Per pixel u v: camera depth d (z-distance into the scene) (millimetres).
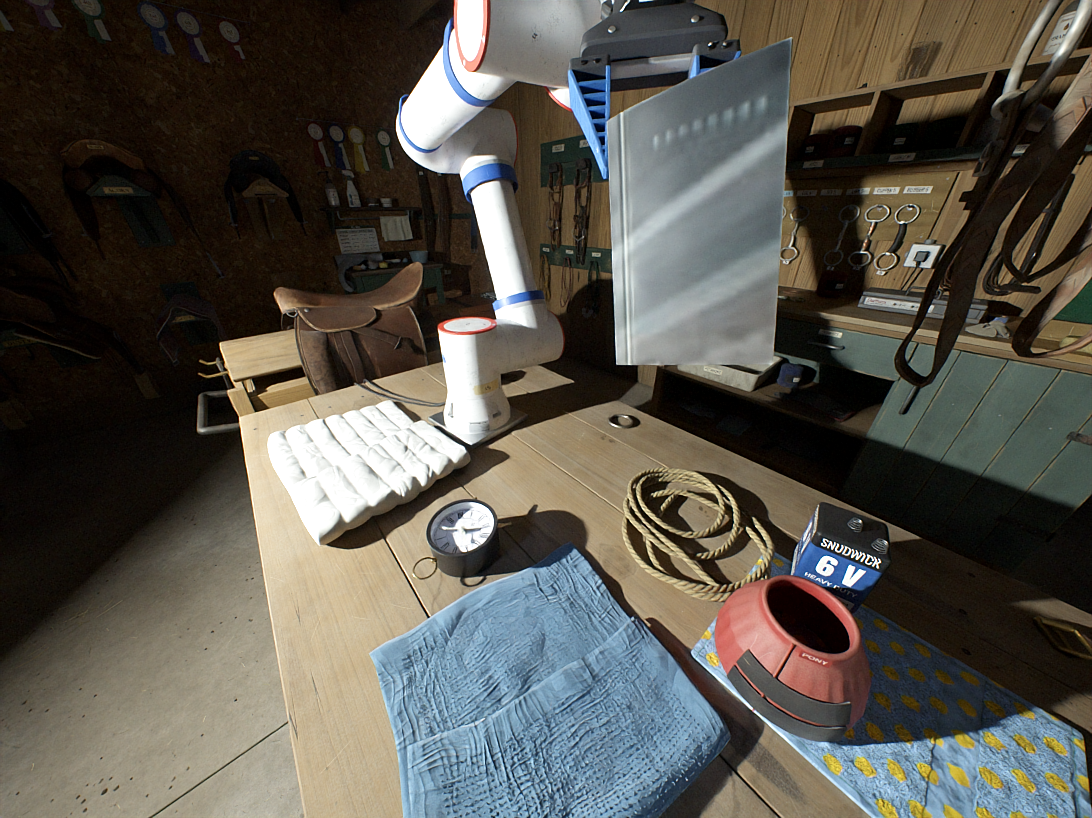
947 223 1382
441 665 369
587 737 313
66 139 1824
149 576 1353
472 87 415
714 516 550
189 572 1368
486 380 710
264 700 1003
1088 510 1586
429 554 495
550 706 332
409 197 2975
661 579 446
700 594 429
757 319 220
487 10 316
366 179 2736
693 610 421
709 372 1903
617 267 269
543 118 2713
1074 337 997
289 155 2404
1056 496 1080
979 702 333
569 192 2753
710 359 241
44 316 1667
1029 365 1041
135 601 1264
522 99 2810
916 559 477
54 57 1716
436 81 451
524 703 334
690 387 2440
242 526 1571
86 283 2042
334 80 2409
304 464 660
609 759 300
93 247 2011
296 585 455
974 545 1261
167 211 2143
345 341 1051
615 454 693
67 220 1919
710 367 1884
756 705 323
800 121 1523
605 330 2936
